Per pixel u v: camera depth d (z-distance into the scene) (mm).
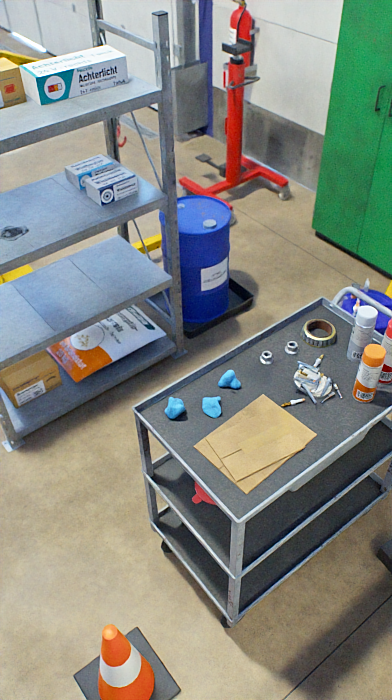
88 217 2434
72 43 6259
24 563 2421
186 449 1735
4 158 4990
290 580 2343
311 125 4189
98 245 3075
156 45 2152
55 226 2392
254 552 1860
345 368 1952
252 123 4674
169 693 2049
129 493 2643
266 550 1864
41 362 2909
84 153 5019
